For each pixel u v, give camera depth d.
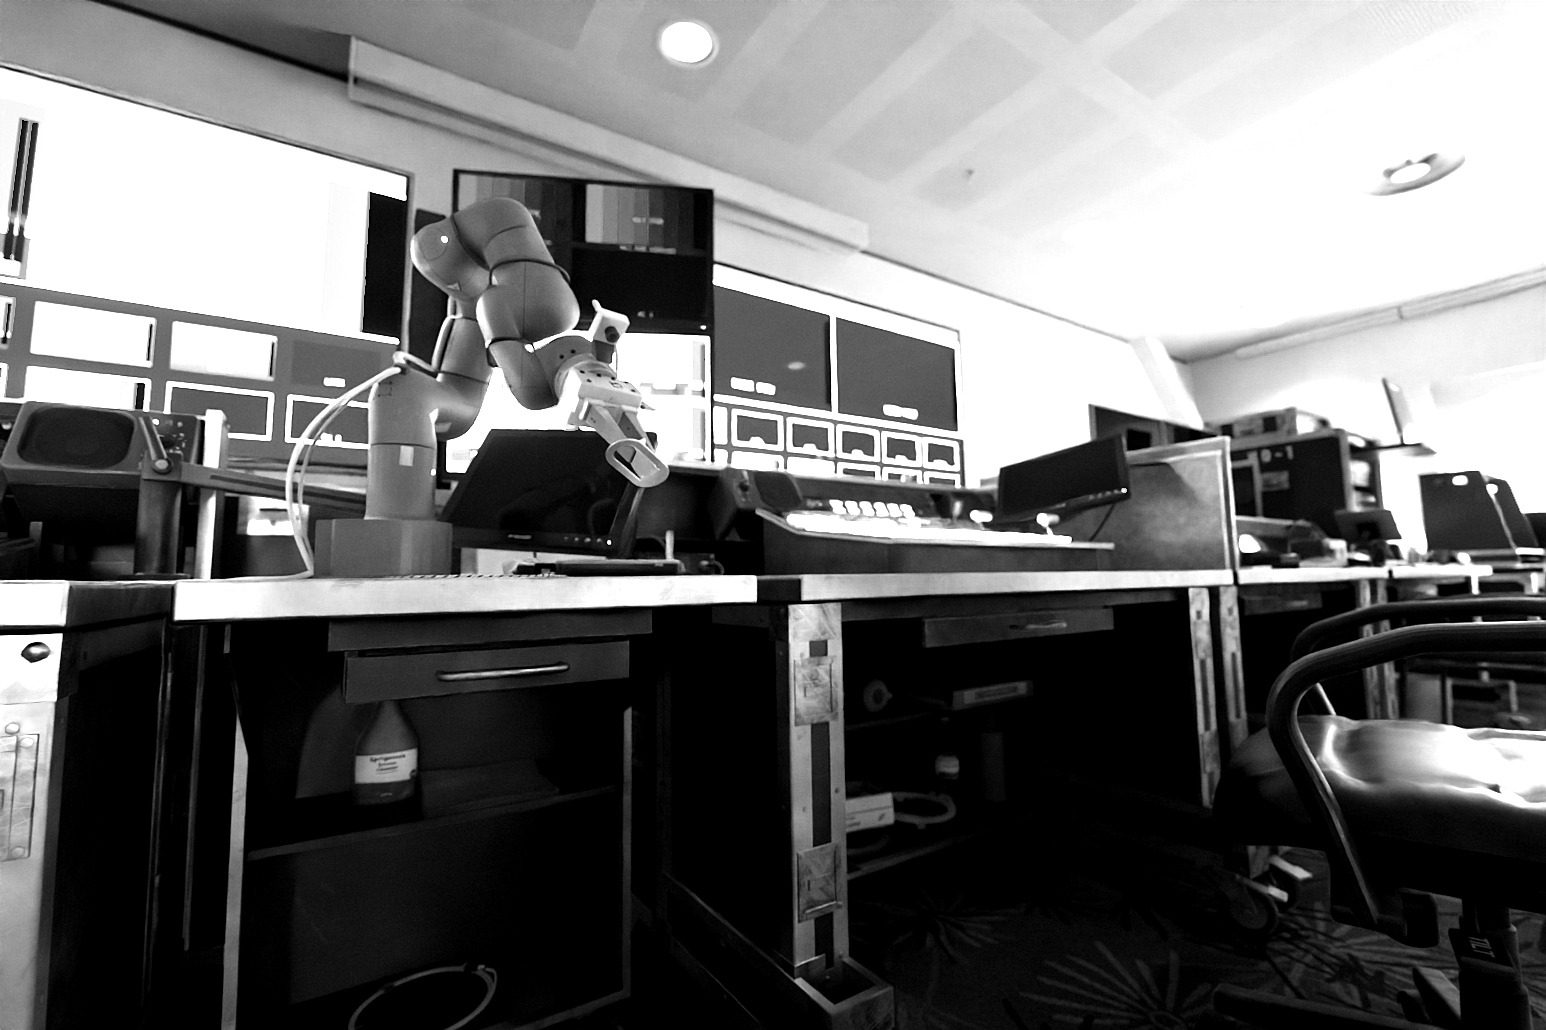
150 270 1.305
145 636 0.707
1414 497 5.644
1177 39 2.814
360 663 0.635
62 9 2.437
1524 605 1.004
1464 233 4.451
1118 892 1.566
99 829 0.588
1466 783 0.739
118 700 0.629
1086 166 3.697
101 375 1.252
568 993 0.981
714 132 3.378
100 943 0.601
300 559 1.186
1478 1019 0.805
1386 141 3.488
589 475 1.059
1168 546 1.576
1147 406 6.581
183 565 1.056
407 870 1.054
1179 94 3.141
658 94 3.105
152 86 2.567
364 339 1.502
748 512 1.446
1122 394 6.339
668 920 1.116
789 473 1.578
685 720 1.104
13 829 0.454
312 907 0.982
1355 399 5.986
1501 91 3.114
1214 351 6.811
